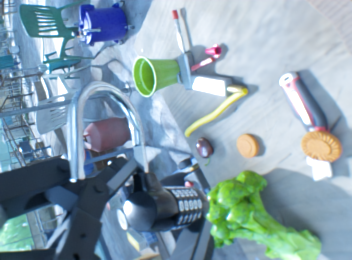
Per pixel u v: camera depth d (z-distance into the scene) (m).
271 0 0.371
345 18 0.277
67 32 2.754
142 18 2.126
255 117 0.440
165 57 0.657
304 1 0.328
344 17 0.278
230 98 0.465
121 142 2.552
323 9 0.297
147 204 0.132
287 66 0.369
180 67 0.575
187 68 0.555
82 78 3.789
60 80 3.173
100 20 2.179
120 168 0.147
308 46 0.335
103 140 2.458
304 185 0.370
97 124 2.522
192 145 0.618
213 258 1.772
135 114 0.157
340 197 0.329
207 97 0.546
